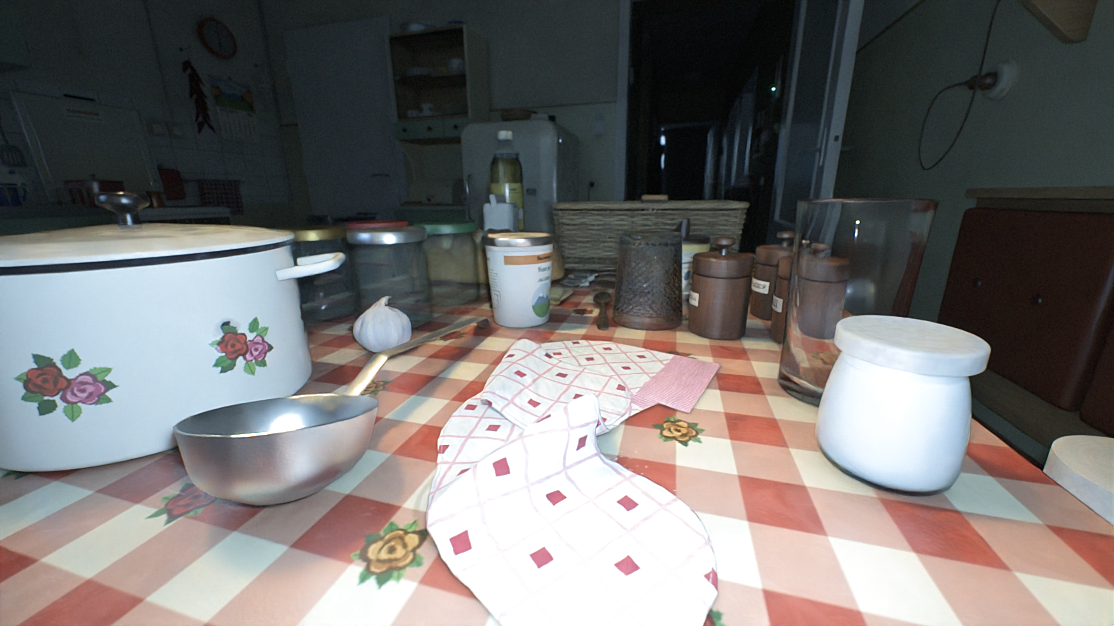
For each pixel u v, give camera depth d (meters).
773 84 3.201
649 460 0.228
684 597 0.148
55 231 0.242
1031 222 0.723
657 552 0.166
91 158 2.163
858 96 1.634
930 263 1.110
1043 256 0.696
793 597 0.150
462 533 0.173
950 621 0.141
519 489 0.191
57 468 0.220
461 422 0.264
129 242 0.221
